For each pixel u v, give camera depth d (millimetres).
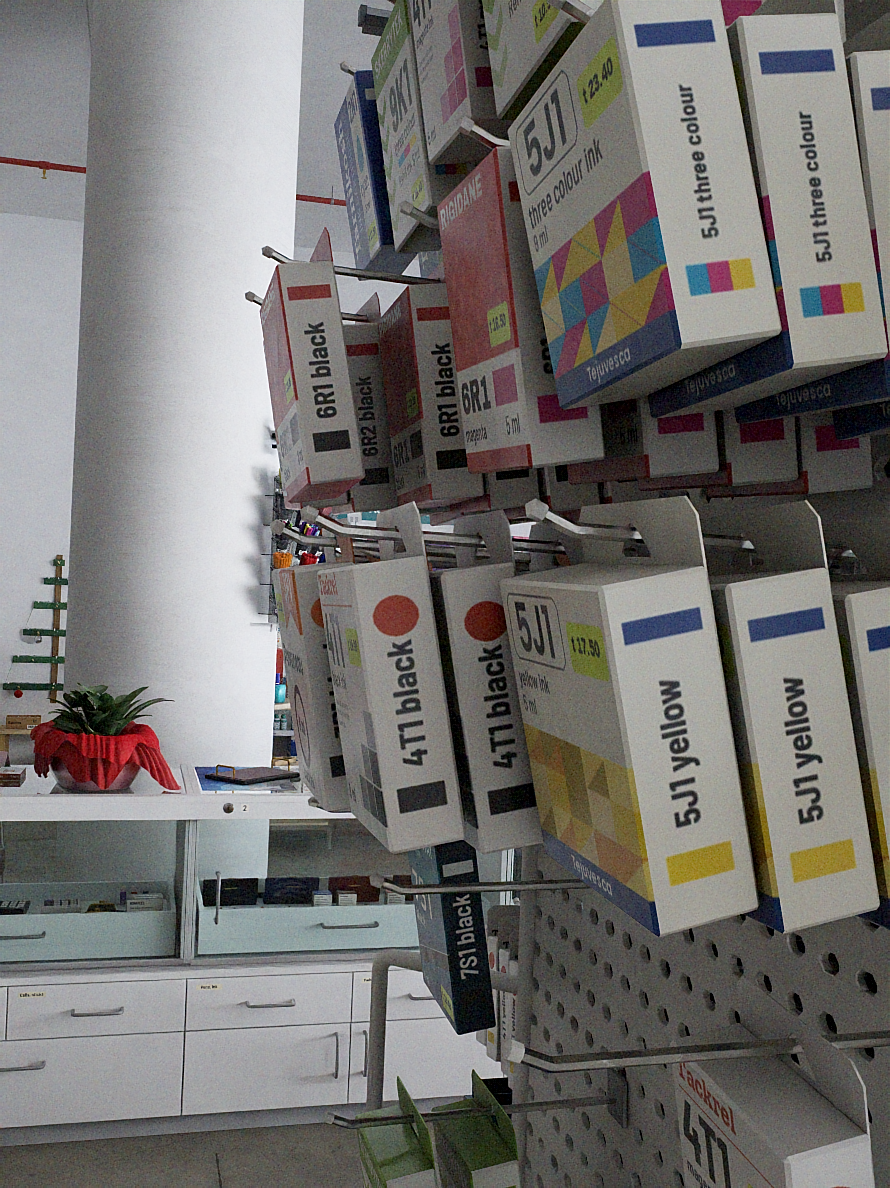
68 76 6214
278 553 4842
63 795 3177
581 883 534
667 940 597
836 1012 453
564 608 314
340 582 394
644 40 288
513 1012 895
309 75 6081
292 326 556
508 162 386
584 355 342
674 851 295
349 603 383
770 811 297
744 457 413
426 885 516
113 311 4760
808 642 301
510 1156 592
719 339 291
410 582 379
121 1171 3064
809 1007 471
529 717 363
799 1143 315
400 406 615
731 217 293
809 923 299
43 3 5436
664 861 294
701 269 290
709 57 293
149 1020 3215
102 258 4805
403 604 379
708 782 296
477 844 388
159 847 4700
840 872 301
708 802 297
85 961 3209
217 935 3353
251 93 4831
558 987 742
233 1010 3273
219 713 4796
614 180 304
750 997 373
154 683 4699
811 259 300
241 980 3278
